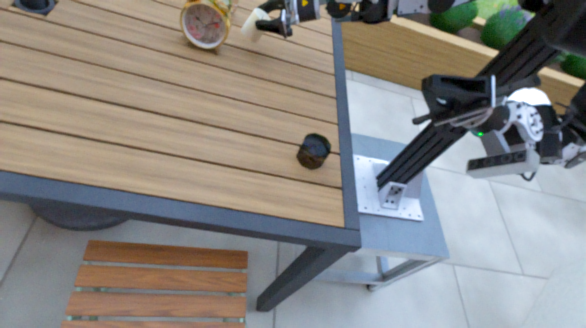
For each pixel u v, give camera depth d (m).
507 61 0.652
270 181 0.639
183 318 1.117
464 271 1.593
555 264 1.813
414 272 1.145
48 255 1.095
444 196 1.834
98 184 0.533
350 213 0.656
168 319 1.101
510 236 1.823
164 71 0.710
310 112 0.782
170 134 0.627
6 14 0.662
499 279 1.633
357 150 1.142
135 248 0.764
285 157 0.684
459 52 2.077
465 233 1.731
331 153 0.740
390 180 0.993
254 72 0.798
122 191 0.545
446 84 0.415
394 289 1.423
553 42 0.541
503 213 1.909
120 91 0.645
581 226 2.069
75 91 0.614
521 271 1.707
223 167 0.624
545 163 0.570
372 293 1.381
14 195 0.490
